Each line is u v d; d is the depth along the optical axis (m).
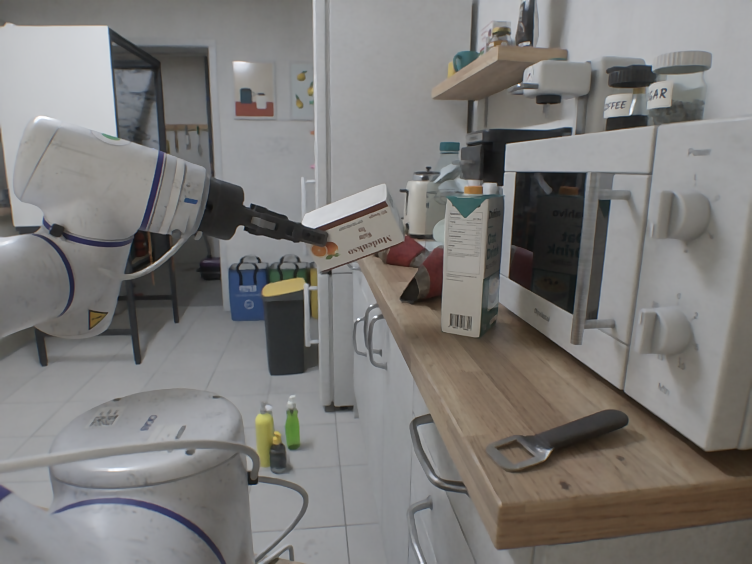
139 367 2.785
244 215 0.611
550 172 0.613
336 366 2.234
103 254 0.556
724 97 0.786
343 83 1.956
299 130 3.676
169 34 3.406
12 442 1.979
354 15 1.901
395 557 1.070
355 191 2.062
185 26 3.408
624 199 0.454
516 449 0.399
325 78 1.944
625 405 0.474
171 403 0.445
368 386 1.568
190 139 5.876
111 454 0.284
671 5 0.896
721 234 0.348
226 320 3.681
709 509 0.358
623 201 0.463
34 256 0.488
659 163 0.411
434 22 1.946
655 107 0.567
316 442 2.041
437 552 0.678
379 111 1.999
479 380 0.532
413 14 1.928
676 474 0.363
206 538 0.340
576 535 0.346
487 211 0.625
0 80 2.384
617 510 0.345
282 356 2.672
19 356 2.909
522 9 1.309
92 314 0.583
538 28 1.312
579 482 0.355
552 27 1.361
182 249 5.851
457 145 0.923
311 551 1.444
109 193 0.525
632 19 1.012
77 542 0.275
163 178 0.551
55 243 0.521
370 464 1.559
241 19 3.445
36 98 2.424
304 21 3.503
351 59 1.938
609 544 0.352
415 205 1.604
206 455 0.372
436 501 0.680
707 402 0.363
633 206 0.448
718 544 0.368
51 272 0.498
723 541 0.368
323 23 1.894
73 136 0.508
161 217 0.562
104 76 2.439
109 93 2.460
